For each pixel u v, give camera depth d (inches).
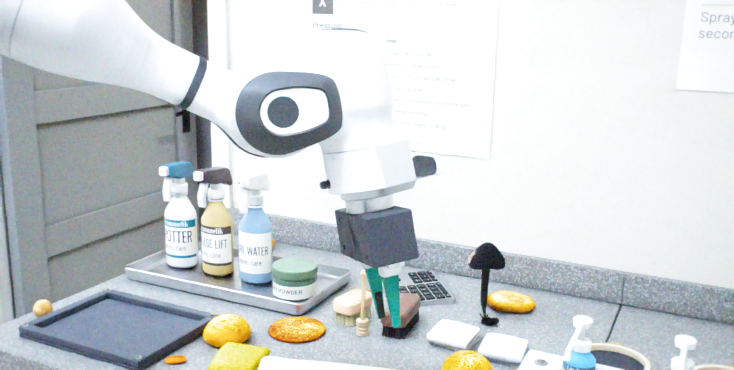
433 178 58.52
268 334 47.01
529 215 55.63
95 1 27.72
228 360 41.09
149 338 45.53
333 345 45.66
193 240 57.66
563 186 54.05
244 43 63.91
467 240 58.27
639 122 50.85
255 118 29.35
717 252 50.27
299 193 64.44
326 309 51.12
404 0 56.57
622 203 52.43
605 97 51.52
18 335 46.09
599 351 45.19
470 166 56.94
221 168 55.40
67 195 95.63
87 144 97.71
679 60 48.98
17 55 27.81
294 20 61.28
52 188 93.29
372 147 31.06
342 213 33.35
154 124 109.04
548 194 54.67
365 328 46.90
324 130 30.03
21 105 87.04
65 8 27.04
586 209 53.64
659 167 50.85
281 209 65.62
